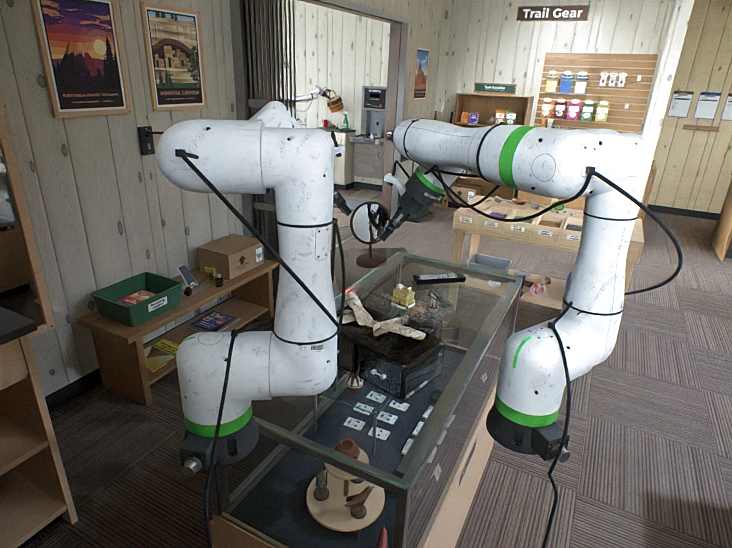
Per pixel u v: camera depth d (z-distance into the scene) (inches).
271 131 31.09
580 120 226.20
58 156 87.78
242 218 27.49
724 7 225.88
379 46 260.31
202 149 29.70
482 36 234.83
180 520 74.72
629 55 209.15
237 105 124.84
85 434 91.23
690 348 129.47
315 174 31.34
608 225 37.89
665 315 147.50
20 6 77.47
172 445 89.45
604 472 87.13
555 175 32.24
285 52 124.66
